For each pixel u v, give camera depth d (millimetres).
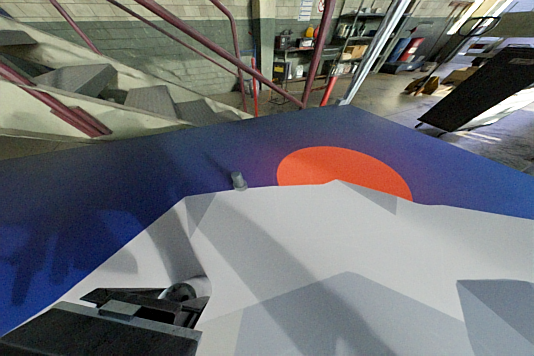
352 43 3594
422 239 217
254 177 317
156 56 2423
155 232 234
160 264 202
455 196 270
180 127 717
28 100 443
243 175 322
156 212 261
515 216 239
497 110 1454
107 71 910
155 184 309
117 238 229
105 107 532
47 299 178
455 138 1797
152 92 1105
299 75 3489
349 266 195
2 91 409
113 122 583
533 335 148
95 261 206
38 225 248
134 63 2391
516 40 3628
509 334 149
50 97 435
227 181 311
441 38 4637
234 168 340
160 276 192
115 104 525
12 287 187
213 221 246
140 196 287
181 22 408
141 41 2219
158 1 1977
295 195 280
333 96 3014
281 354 143
